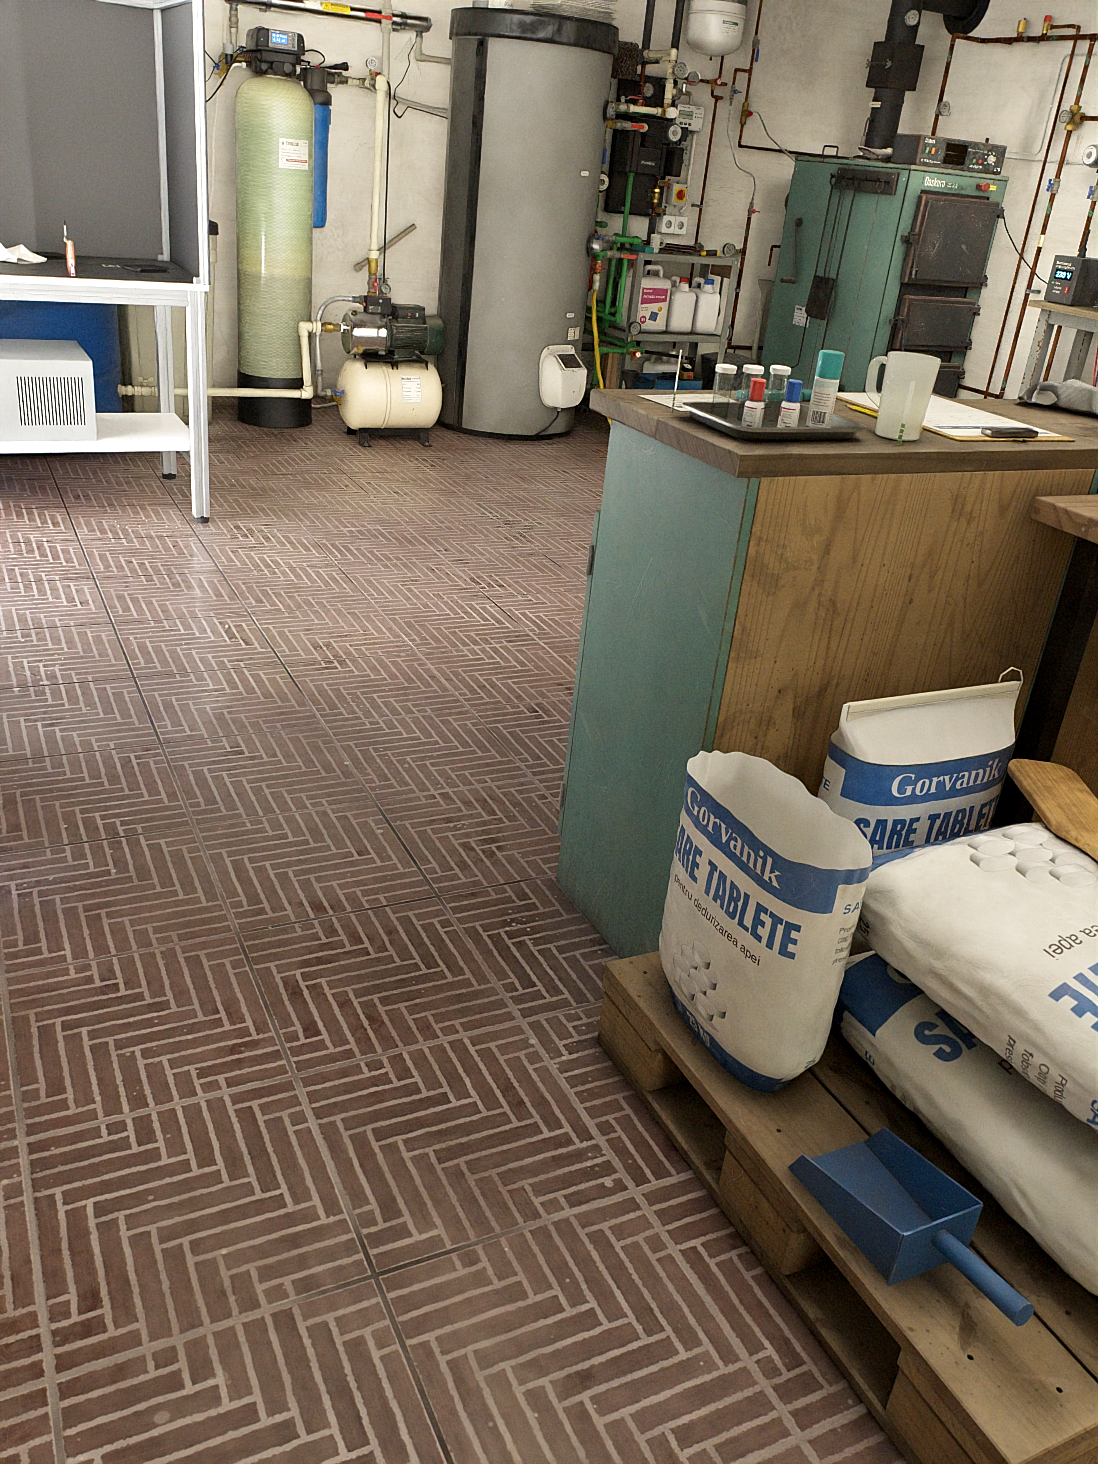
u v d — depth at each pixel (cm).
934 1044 139.0
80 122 370.2
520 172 485.5
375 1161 151.1
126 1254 135.4
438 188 564.1
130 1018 170.6
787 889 133.9
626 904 190.2
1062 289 506.5
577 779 201.0
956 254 553.2
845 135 645.0
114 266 368.7
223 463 450.3
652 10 559.9
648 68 582.9
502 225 494.7
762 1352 131.9
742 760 155.8
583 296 526.8
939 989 132.2
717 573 157.4
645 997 163.2
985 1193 136.9
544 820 232.4
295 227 480.3
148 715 256.6
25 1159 146.1
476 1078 166.3
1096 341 545.5
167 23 359.6
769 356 632.8
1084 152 520.3
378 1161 151.2
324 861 212.0
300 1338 128.0
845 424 163.7
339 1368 125.4
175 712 259.1
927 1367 116.7
